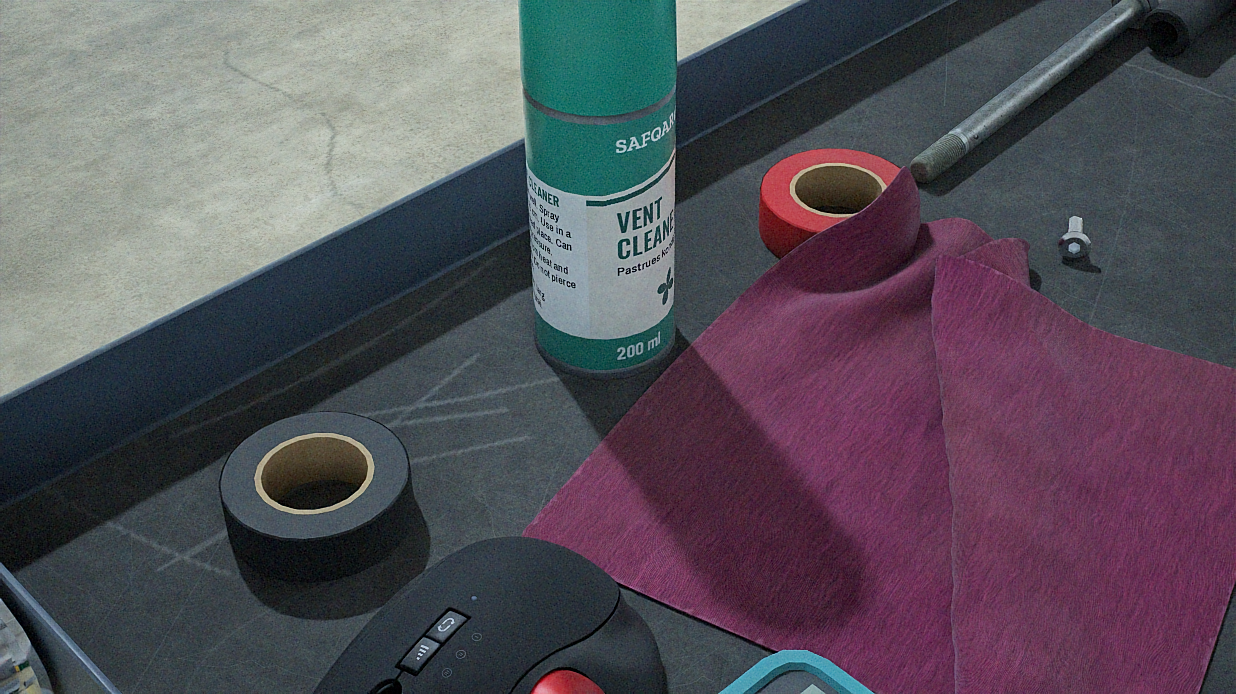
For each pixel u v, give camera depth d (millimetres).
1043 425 583
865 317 633
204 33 2622
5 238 2214
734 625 526
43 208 2265
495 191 670
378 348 633
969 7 827
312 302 629
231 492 548
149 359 587
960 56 792
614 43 535
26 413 562
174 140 2390
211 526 563
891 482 573
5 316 2088
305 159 2349
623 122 553
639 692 489
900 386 611
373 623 498
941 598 533
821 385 612
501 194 673
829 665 458
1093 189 707
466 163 2337
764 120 751
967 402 585
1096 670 507
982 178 714
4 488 570
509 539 507
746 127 747
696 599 534
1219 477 573
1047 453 572
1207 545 549
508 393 613
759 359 623
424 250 657
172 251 2188
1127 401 603
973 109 756
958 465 564
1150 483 572
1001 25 814
